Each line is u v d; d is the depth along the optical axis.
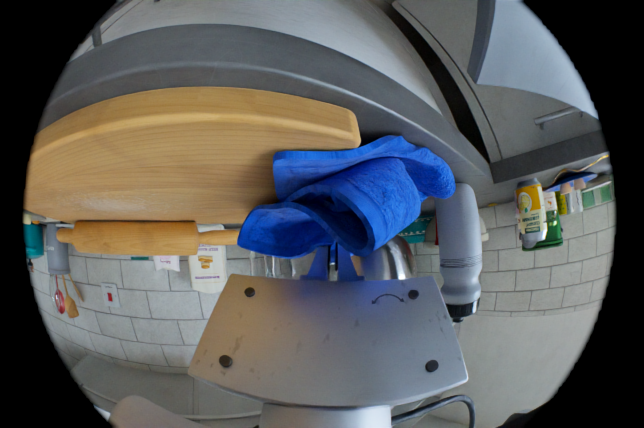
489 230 0.640
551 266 0.317
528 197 0.191
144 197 0.115
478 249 0.202
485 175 0.194
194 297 0.494
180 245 0.233
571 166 0.086
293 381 0.055
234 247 0.592
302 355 0.066
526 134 0.172
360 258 0.354
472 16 0.144
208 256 0.438
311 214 0.119
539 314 0.314
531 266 0.419
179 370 0.385
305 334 0.076
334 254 0.167
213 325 0.075
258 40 0.053
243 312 0.085
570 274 0.202
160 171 0.081
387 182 0.099
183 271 0.493
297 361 0.064
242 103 0.058
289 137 0.075
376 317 0.082
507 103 0.190
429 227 0.581
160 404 0.181
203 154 0.076
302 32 0.123
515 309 0.449
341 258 0.150
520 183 0.211
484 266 0.649
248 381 0.053
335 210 0.125
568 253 0.234
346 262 0.145
